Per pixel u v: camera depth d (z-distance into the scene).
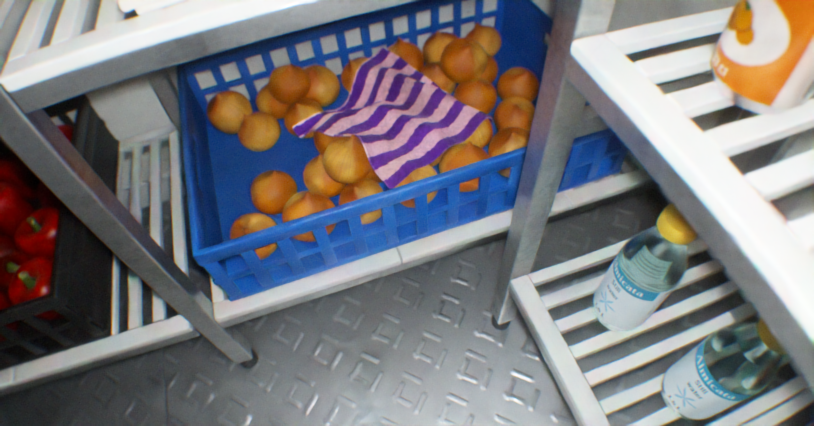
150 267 0.494
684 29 0.323
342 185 0.673
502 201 0.666
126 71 0.318
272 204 0.650
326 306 0.830
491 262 0.857
